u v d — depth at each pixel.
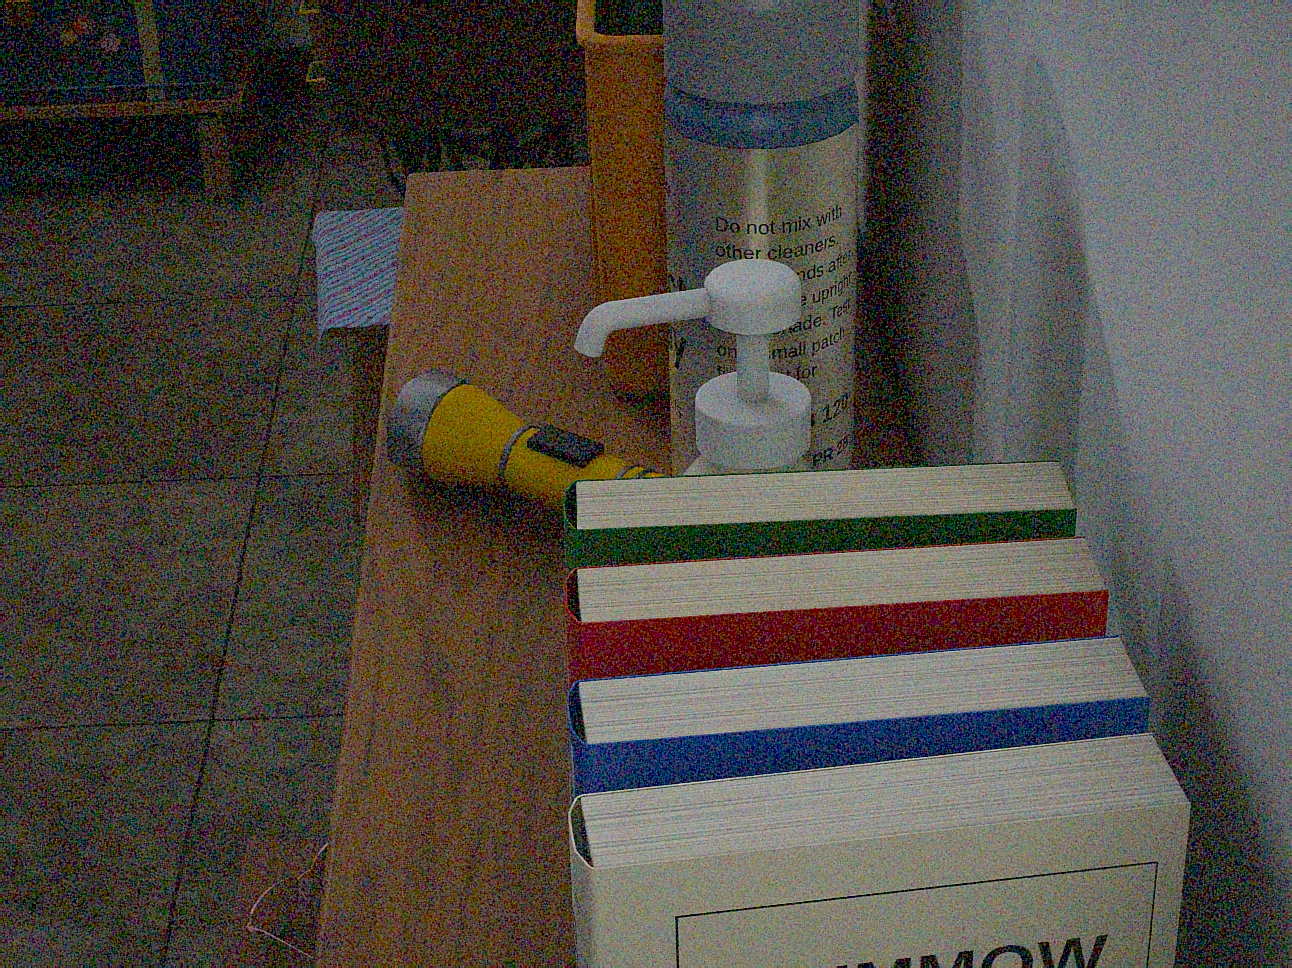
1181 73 0.503
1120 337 0.571
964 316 0.808
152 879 2.798
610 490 0.546
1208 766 0.504
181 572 3.368
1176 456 0.520
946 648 0.509
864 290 1.039
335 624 3.245
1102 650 0.486
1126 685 0.476
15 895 2.780
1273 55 0.436
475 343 1.004
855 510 0.536
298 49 4.867
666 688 0.479
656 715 0.471
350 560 3.384
